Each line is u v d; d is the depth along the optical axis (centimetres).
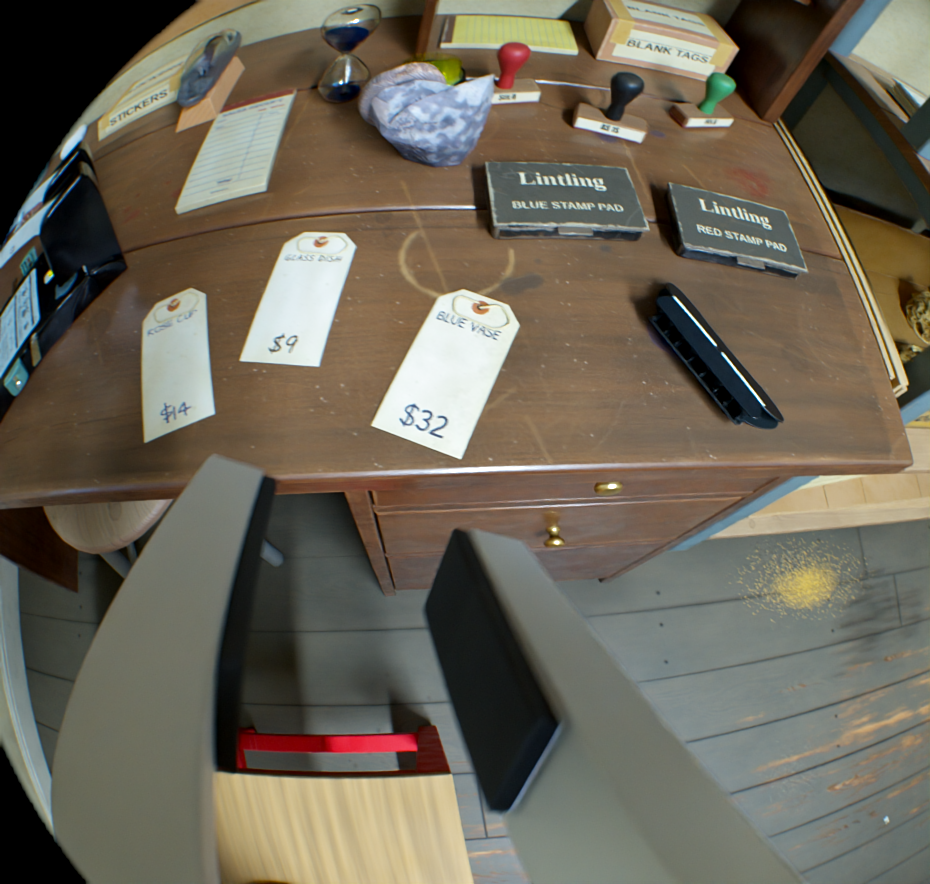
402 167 39.1
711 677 112.6
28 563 60.5
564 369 36.9
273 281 33.6
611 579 110.0
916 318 89.2
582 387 36.9
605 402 36.9
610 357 38.0
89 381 28.0
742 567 121.3
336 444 32.0
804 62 43.6
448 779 45.3
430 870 42.0
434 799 44.4
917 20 42.0
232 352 31.7
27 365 24.6
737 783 107.1
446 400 34.2
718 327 41.1
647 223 40.4
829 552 128.1
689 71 52.5
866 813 111.3
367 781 43.4
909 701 122.7
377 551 67.5
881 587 129.5
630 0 47.5
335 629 97.9
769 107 51.6
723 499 62.4
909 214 94.9
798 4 39.1
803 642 119.9
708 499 61.9
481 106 35.5
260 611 94.9
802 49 42.4
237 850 37.2
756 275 44.1
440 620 6.4
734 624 117.1
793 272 43.8
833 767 112.9
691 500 61.3
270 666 92.5
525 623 5.2
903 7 40.1
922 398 53.0
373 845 41.5
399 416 33.2
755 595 120.2
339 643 97.4
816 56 42.2
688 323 37.5
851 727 116.8
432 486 34.8
